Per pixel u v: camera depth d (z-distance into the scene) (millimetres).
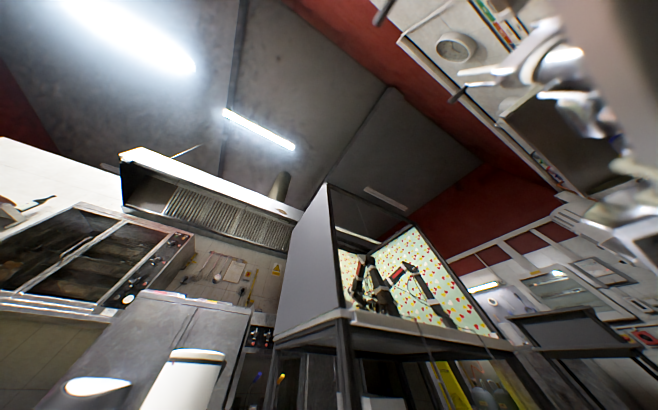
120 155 1594
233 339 1149
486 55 957
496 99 1277
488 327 976
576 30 132
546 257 2306
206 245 2139
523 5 395
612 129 449
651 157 198
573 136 967
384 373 1988
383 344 1014
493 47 882
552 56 370
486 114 1598
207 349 1054
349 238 2465
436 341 707
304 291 927
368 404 749
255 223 2420
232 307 1281
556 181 2081
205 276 1844
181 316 1107
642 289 1691
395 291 1664
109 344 892
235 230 2308
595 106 415
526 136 950
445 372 2016
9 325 1108
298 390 1155
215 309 1229
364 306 1061
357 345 1092
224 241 2286
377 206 1577
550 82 388
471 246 3137
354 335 580
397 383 1856
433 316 1281
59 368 1083
